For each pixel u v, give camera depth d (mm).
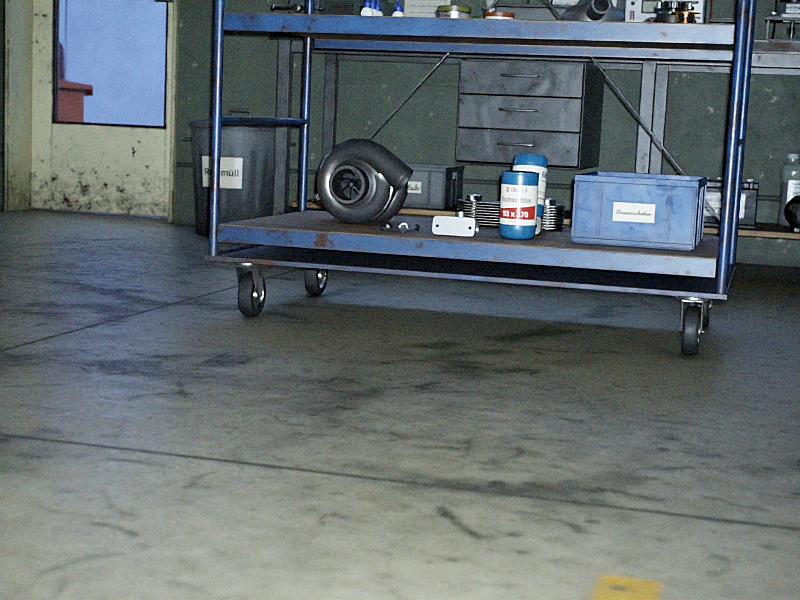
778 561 1710
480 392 2699
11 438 2158
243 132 5689
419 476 2038
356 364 2944
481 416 2477
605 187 3309
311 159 6184
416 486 1981
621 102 5777
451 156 6005
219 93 3397
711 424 2500
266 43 6179
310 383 2711
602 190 3312
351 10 5856
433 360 3038
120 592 1494
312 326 3451
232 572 1575
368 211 3604
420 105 6017
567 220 5266
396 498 1914
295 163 6207
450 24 3214
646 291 3158
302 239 3377
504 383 2805
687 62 5006
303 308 3768
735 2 5605
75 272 4348
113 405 2430
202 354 2981
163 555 1624
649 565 1670
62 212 6763
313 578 1567
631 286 3189
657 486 2044
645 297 4375
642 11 5458
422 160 6043
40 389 2538
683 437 2382
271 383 2693
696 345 3218
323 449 2177
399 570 1608
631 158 5793
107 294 3870
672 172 5753
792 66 4908
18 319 3349
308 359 2979
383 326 3505
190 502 1849
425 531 1766
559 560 1673
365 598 1509
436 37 3702
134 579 1537
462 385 2762
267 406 2479
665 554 1716
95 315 3469
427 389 2705
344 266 3353
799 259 5653
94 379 2654
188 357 2937
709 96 5676
